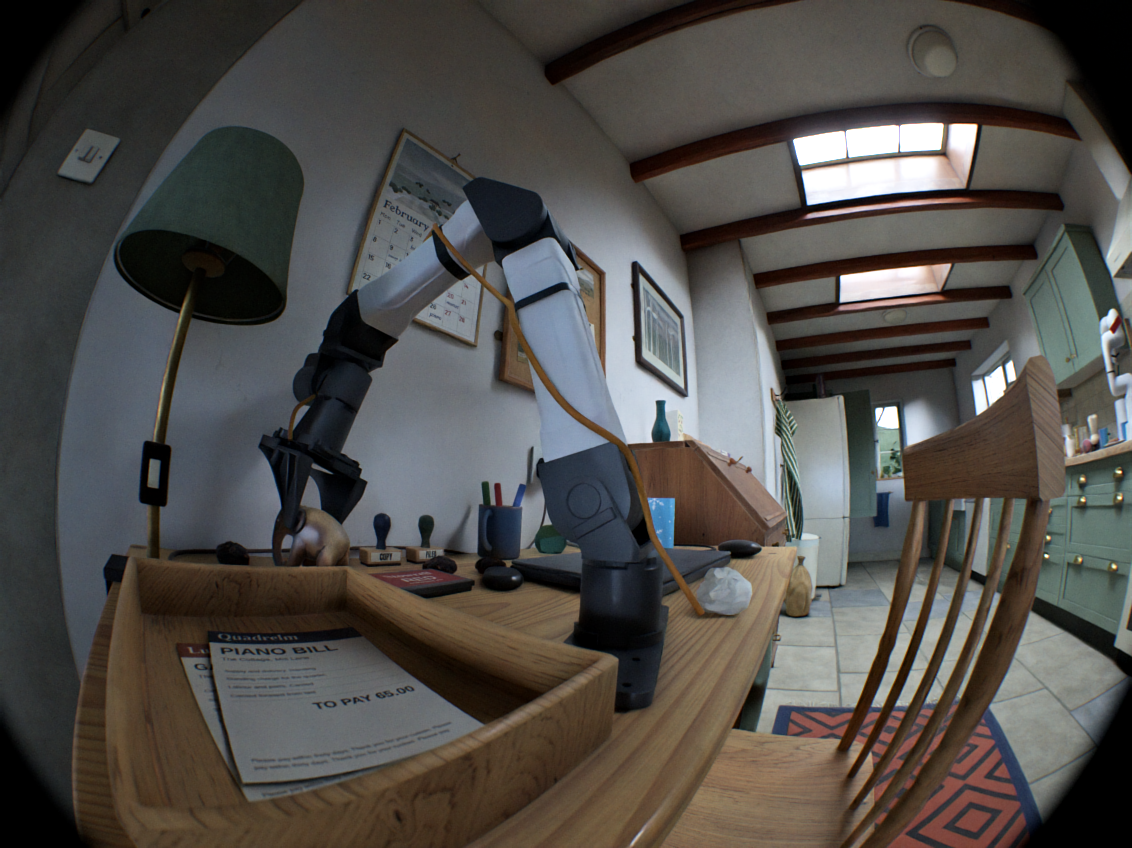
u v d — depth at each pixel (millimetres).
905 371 3685
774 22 767
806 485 3164
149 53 166
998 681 90
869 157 1465
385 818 54
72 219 173
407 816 59
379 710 138
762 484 1822
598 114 1409
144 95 204
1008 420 157
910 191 1321
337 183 550
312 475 450
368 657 193
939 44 423
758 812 269
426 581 396
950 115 703
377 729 122
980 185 1001
